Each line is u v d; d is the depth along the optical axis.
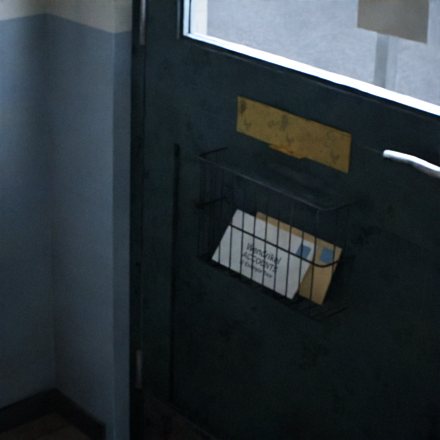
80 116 2.406
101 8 2.252
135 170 2.376
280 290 2.030
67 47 2.380
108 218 2.419
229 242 2.143
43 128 2.510
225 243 2.148
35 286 2.646
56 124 2.488
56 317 2.703
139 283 2.470
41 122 2.500
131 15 2.257
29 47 2.409
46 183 2.568
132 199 2.411
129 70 2.303
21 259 2.590
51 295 2.690
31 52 2.417
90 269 2.527
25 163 2.507
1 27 2.341
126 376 2.599
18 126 2.460
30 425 2.748
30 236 2.586
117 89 2.298
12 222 2.536
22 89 2.434
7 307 2.607
